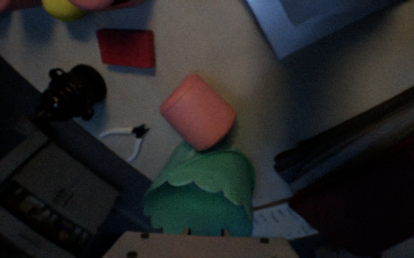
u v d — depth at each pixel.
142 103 0.376
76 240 1.560
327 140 0.328
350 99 0.294
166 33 0.295
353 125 0.306
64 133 1.646
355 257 0.544
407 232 0.317
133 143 0.443
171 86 0.344
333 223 0.330
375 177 0.242
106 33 0.290
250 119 0.350
